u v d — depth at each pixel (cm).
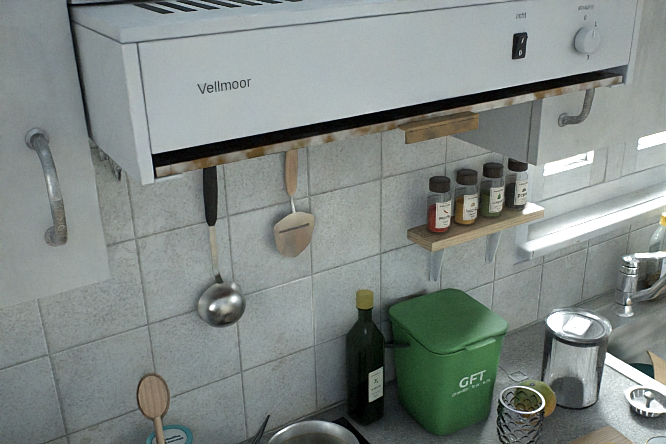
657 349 176.9
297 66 60.6
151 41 53.5
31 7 61.0
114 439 117.7
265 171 116.2
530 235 161.5
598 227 165.0
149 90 54.6
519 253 157.3
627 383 147.1
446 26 67.7
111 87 57.5
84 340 109.0
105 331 110.4
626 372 149.7
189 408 123.7
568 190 170.4
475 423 136.6
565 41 76.9
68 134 66.1
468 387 130.6
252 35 57.6
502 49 72.4
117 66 54.6
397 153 129.7
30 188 65.9
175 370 119.6
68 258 70.0
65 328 106.7
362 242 132.2
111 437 117.2
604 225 165.9
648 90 110.2
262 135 65.5
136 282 110.5
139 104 54.5
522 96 76.7
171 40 54.2
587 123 105.1
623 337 167.2
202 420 126.0
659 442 117.9
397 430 135.2
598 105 105.1
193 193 110.6
